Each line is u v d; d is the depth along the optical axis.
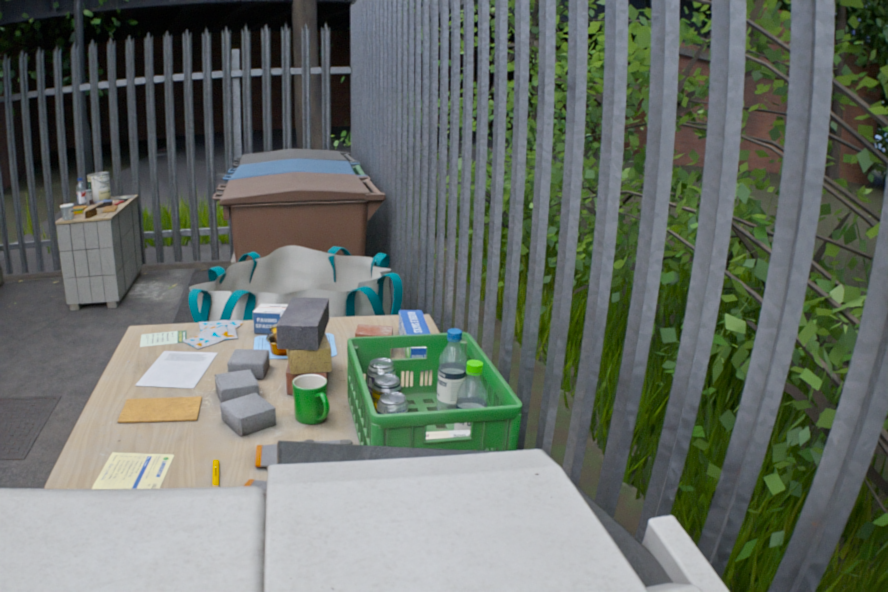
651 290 0.914
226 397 1.661
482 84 1.651
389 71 3.178
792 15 0.511
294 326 1.638
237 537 0.686
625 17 0.884
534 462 0.805
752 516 2.079
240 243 3.199
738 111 0.656
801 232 0.567
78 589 0.589
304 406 1.566
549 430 1.362
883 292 0.462
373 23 3.617
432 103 2.277
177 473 1.394
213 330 2.102
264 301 2.380
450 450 0.862
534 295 1.408
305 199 3.121
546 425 1.363
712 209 0.740
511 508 0.705
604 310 1.088
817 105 0.511
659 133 0.847
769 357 0.651
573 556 0.618
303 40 4.844
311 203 3.147
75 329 4.279
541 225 1.343
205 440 1.521
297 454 0.856
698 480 2.520
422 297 2.703
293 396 1.585
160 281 5.211
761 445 0.664
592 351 1.126
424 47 2.329
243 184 3.391
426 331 1.938
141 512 0.727
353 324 2.187
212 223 5.401
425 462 0.825
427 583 0.592
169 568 0.630
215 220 5.386
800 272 0.581
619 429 1.044
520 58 1.367
